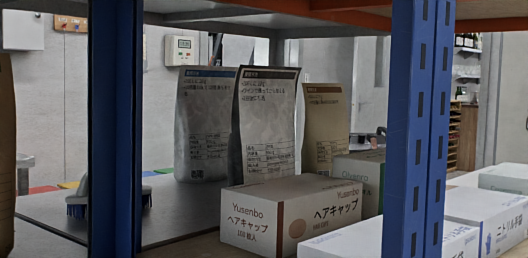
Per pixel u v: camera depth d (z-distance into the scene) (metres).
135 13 0.718
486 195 0.929
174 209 1.049
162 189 1.229
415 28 0.411
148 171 3.583
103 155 0.735
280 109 1.199
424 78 0.431
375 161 0.991
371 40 5.065
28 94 3.046
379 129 3.311
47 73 3.124
